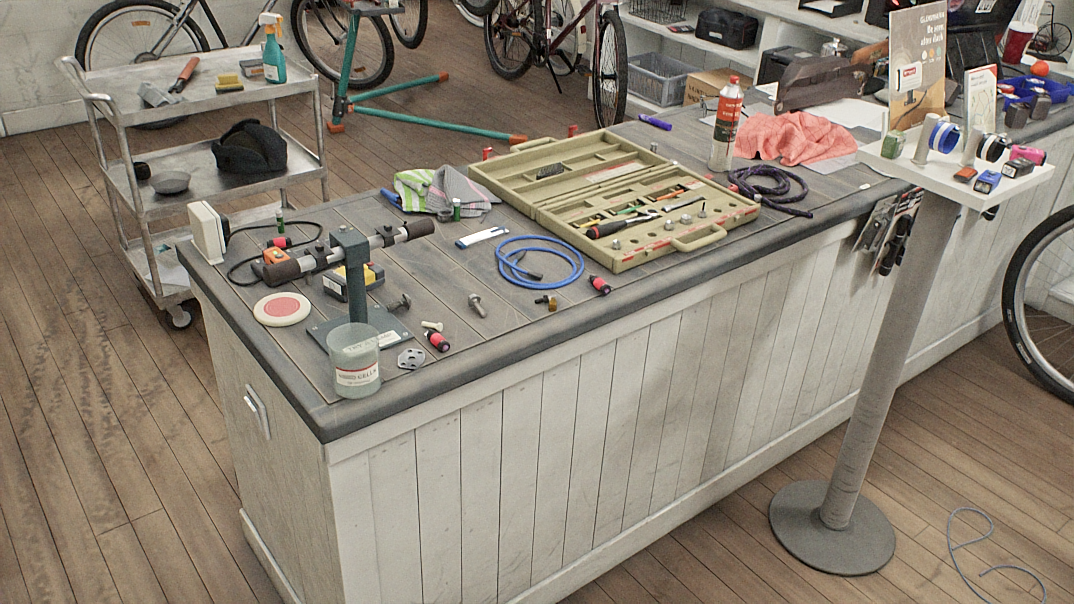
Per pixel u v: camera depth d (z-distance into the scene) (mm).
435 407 1485
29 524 2235
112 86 2748
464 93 5071
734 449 2337
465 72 5389
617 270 1710
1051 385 2852
